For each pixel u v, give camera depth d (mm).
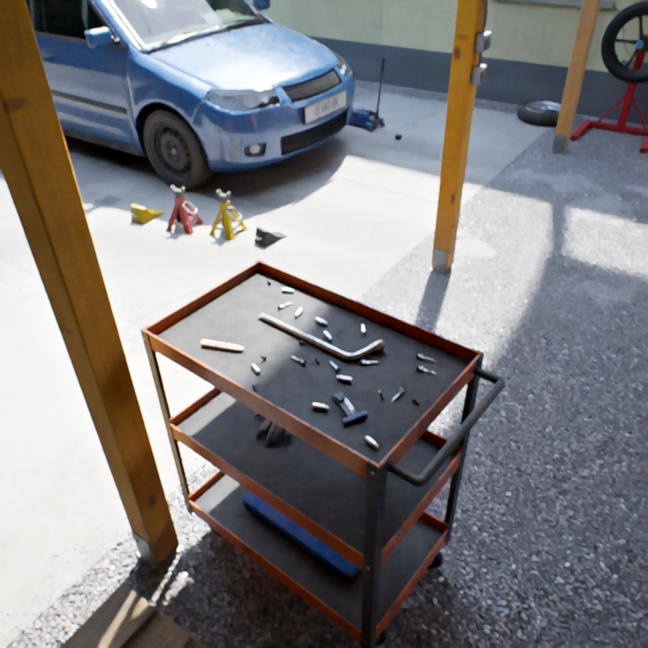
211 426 1775
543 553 1988
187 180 4320
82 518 2139
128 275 3473
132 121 4325
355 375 1433
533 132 5253
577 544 2013
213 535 2075
